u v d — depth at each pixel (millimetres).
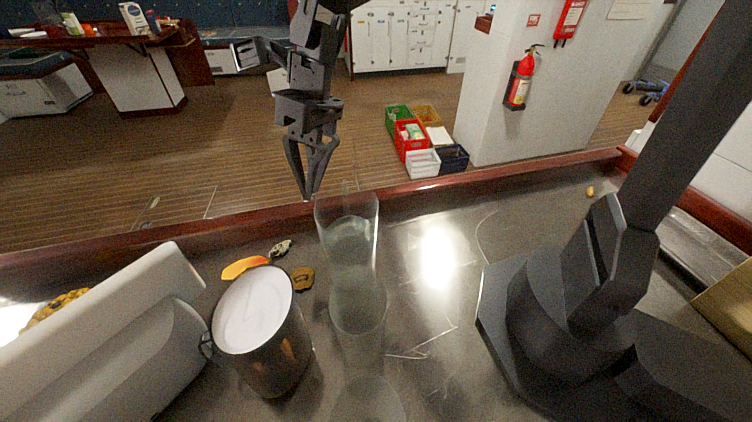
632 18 1823
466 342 336
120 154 2278
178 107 2874
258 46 272
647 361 273
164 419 275
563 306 283
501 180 532
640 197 207
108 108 2925
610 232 231
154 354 249
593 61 1949
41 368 205
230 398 289
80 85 2986
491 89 1907
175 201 1869
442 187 500
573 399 287
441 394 295
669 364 271
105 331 238
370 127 2731
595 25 1779
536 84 1927
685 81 182
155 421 273
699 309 370
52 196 1878
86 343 228
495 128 2062
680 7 3400
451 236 463
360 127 2726
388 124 2670
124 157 2247
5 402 197
